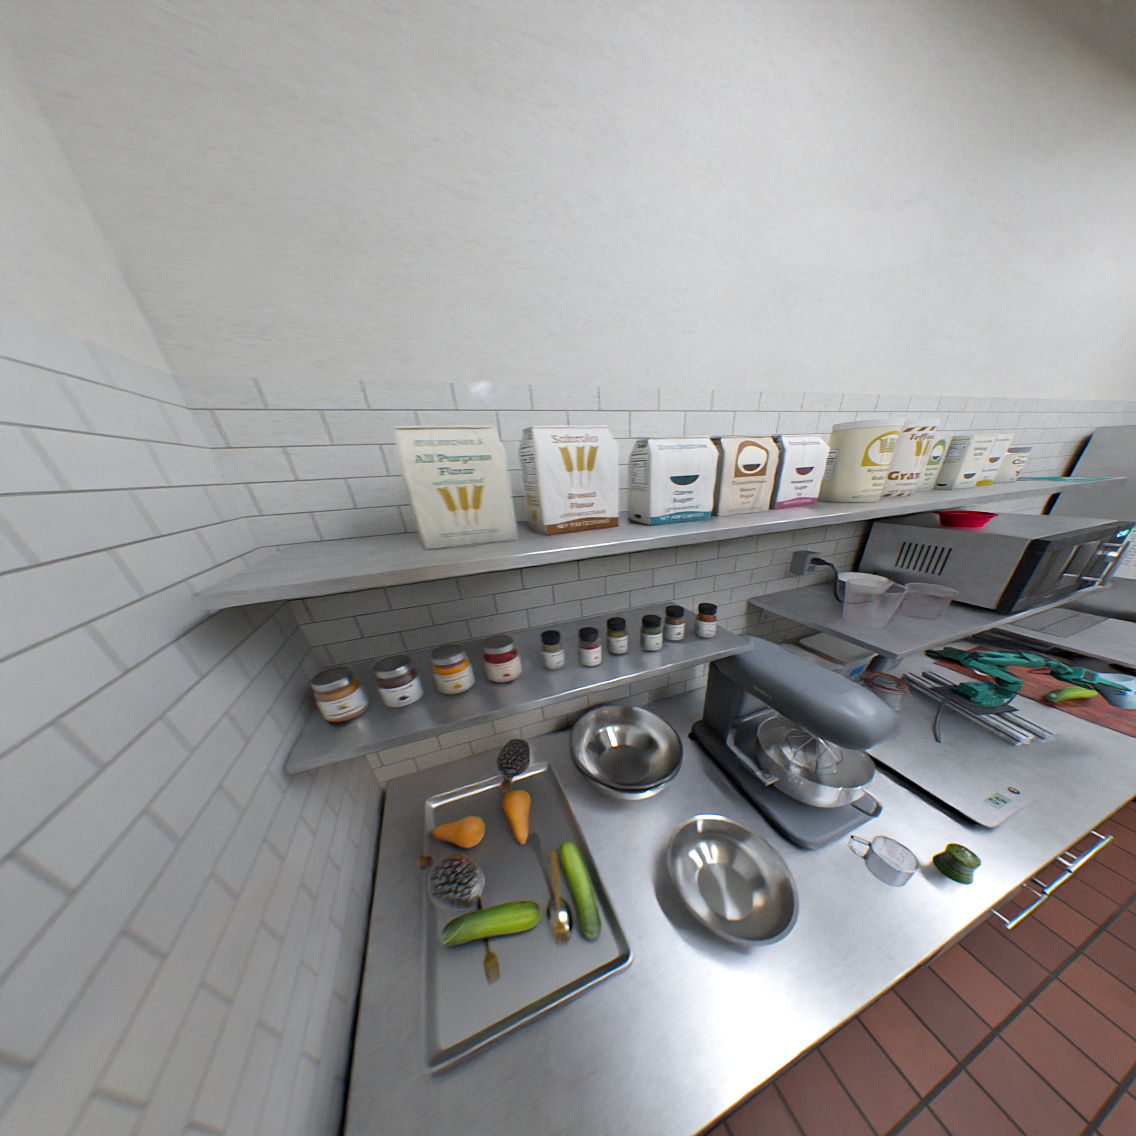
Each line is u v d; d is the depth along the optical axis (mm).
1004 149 848
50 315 356
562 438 575
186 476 497
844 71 667
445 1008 539
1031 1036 918
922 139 770
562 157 578
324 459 628
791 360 876
